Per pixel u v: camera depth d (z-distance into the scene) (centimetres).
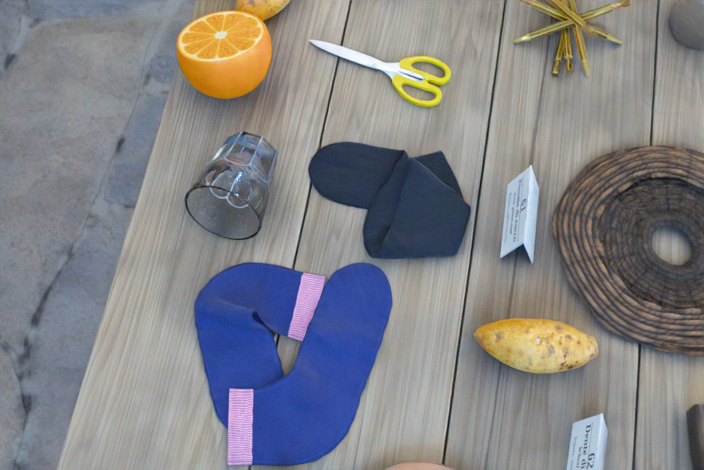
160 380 97.9
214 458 94.8
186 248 103.9
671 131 111.2
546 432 96.6
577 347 95.9
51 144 195.6
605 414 97.5
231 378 97.8
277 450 94.8
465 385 98.4
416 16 117.1
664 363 99.8
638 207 106.7
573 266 102.8
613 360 99.8
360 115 111.2
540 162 109.2
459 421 96.9
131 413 96.5
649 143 110.6
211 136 109.6
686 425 97.2
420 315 101.4
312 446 95.0
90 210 190.4
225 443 95.4
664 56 115.5
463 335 100.6
